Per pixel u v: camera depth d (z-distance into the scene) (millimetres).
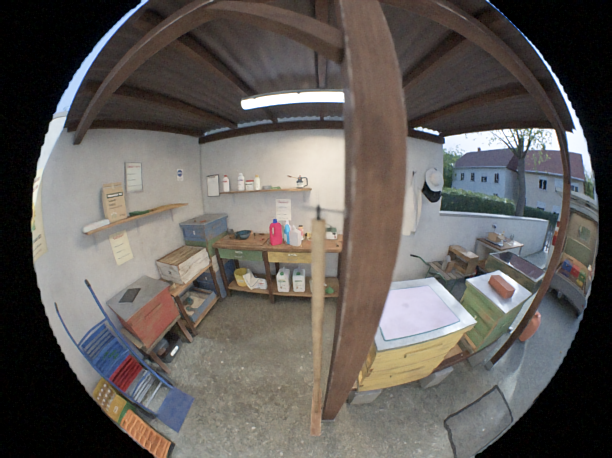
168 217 1451
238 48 437
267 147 1907
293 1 202
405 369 557
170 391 511
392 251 220
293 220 2147
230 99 1027
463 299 894
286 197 2071
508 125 587
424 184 1909
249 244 1755
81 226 361
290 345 1341
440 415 387
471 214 2000
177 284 1233
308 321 1685
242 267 2381
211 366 939
